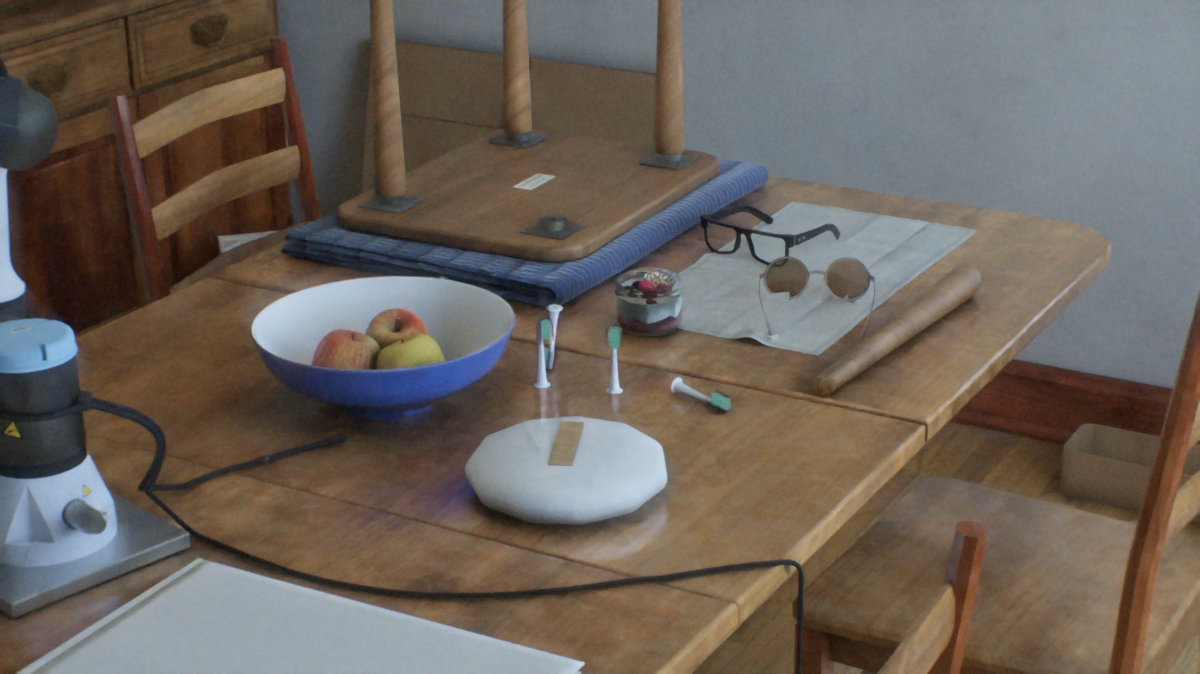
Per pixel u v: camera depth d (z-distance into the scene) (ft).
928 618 5.078
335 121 15.342
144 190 9.410
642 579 6.231
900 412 7.406
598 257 8.671
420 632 5.809
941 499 9.015
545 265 8.581
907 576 8.362
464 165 9.689
